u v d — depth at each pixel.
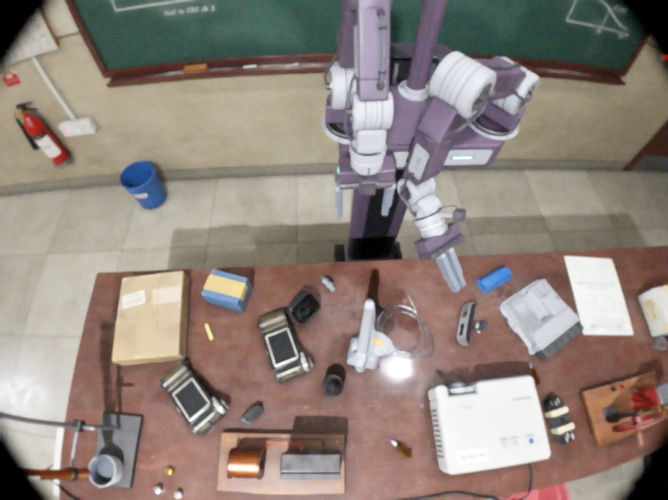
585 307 1.081
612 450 0.862
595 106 2.026
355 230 1.599
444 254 0.777
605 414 0.891
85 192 2.414
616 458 0.849
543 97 1.973
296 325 1.048
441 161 0.668
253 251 2.188
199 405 0.895
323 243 2.224
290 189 2.438
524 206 2.398
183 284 1.048
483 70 0.515
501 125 0.822
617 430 0.789
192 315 1.058
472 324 1.056
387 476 0.851
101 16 1.366
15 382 1.730
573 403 0.935
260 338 1.027
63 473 0.623
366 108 0.529
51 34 1.380
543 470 0.849
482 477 0.847
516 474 0.847
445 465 0.795
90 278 2.075
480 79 0.509
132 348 0.939
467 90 0.520
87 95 1.760
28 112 1.784
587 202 2.433
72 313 1.957
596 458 0.855
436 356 1.007
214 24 1.486
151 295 1.019
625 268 1.158
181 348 0.962
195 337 1.024
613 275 1.141
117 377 0.957
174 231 2.254
